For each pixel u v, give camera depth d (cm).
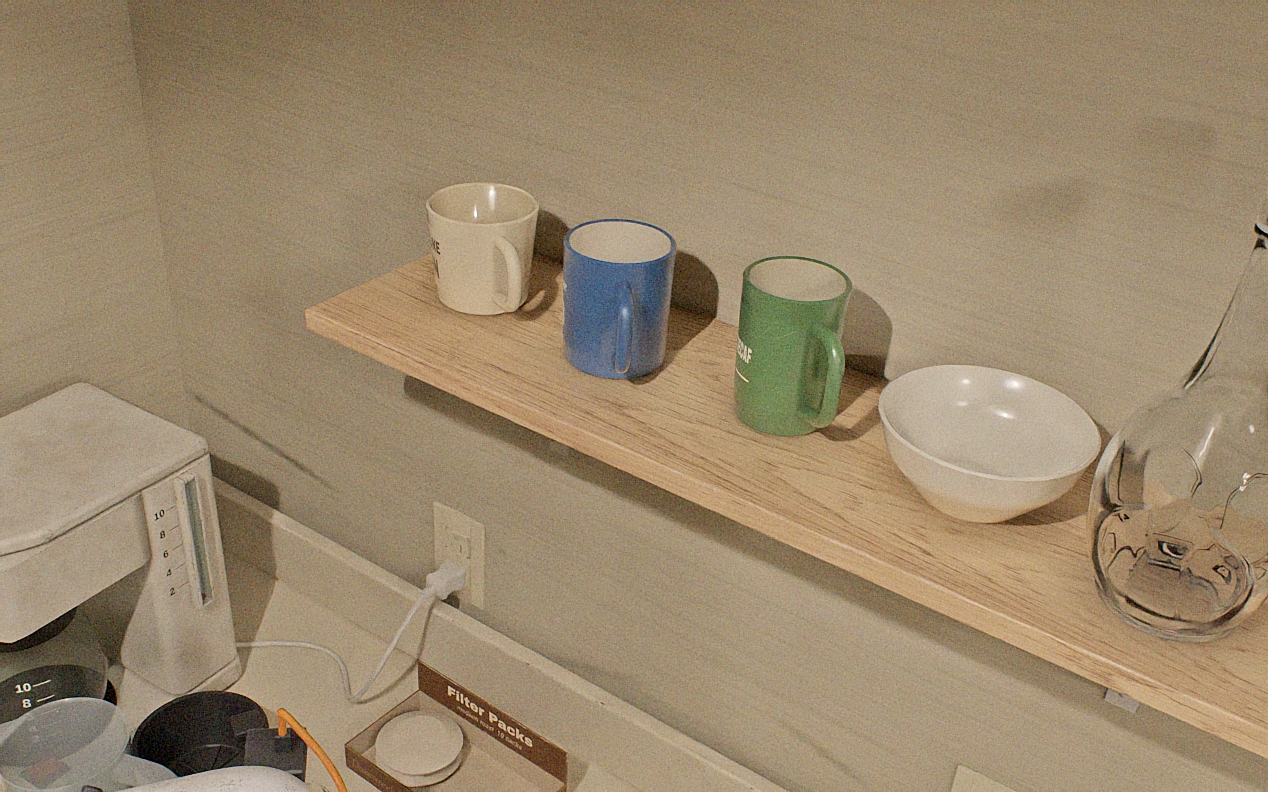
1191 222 80.4
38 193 132.1
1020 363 91.1
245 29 124.0
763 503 83.0
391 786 127.3
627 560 123.5
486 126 111.2
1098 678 72.9
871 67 88.5
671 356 98.9
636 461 87.2
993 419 88.0
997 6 81.9
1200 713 70.1
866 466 87.5
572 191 108.6
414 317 101.6
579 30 101.4
